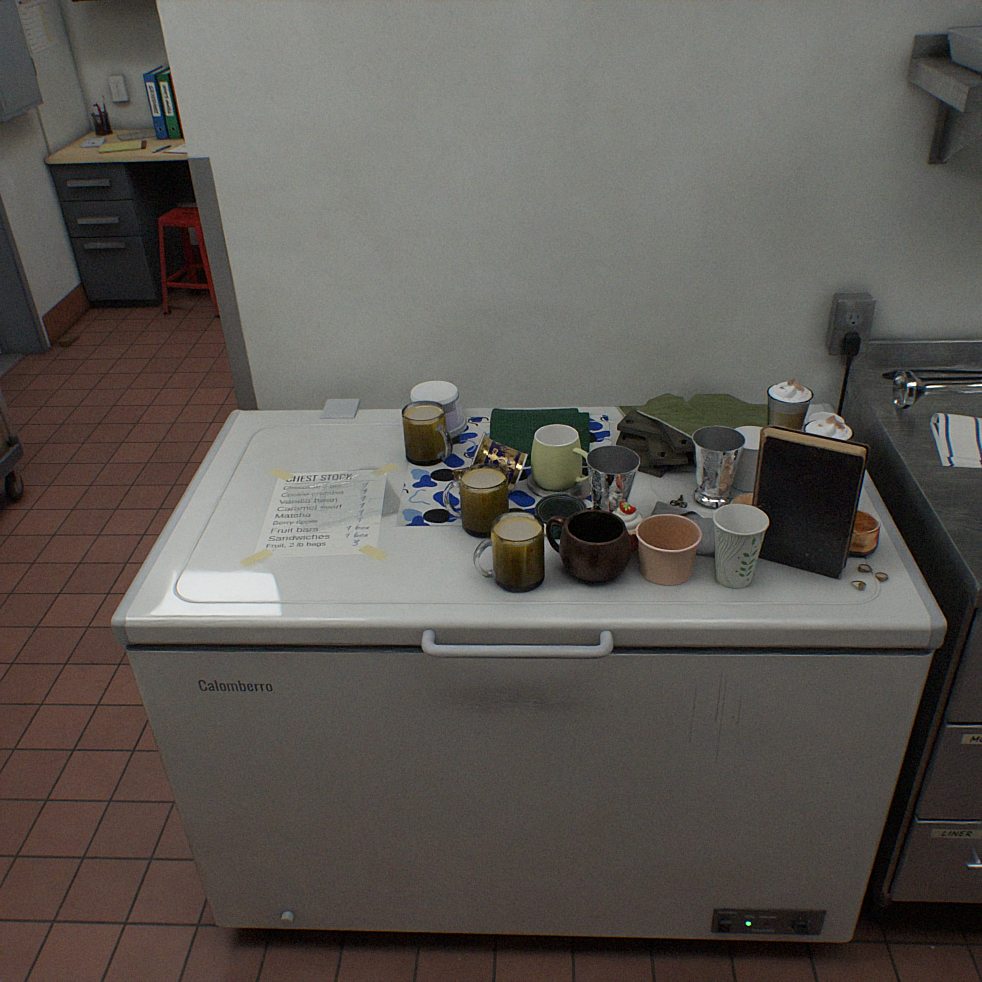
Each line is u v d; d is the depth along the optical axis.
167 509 3.258
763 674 1.426
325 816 1.659
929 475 1.600
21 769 2.316
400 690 1.484
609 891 1.732
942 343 1.897
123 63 4.708
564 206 1.810
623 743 1.522
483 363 1.997
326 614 1.423
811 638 1.378
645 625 1.384
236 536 1.602
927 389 1.761
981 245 1.809
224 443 1.870
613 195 1.794
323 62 1.694
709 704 1.466
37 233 4.360
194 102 1.742
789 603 1.399
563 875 1.714
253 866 1.747
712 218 1.808
